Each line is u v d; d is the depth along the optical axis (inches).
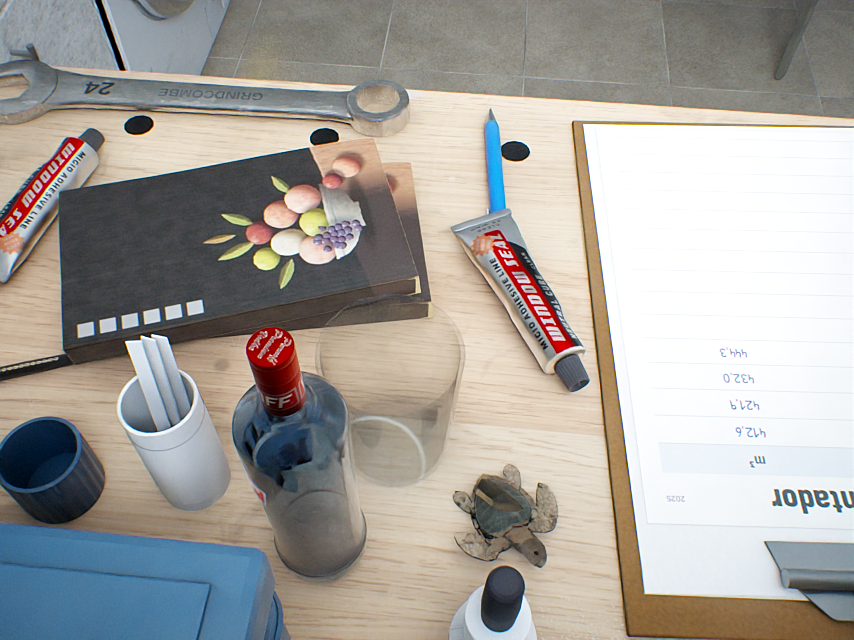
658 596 14.14
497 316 17.72
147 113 21.47
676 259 18.41
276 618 9.30
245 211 17.71
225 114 21.45
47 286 18.18
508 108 21.59
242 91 21.37
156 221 17.55
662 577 14.30
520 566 14.57
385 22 81.25
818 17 81.74
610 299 17.78
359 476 15.57
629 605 14.06
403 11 82.30
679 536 14.72
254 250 17.14
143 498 15.31
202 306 16.36
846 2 83.20
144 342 12.75
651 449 15.70
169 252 17.10
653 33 80.24
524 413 16.35
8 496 15.33
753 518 14.91
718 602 14.09
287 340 9.94
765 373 16.68
